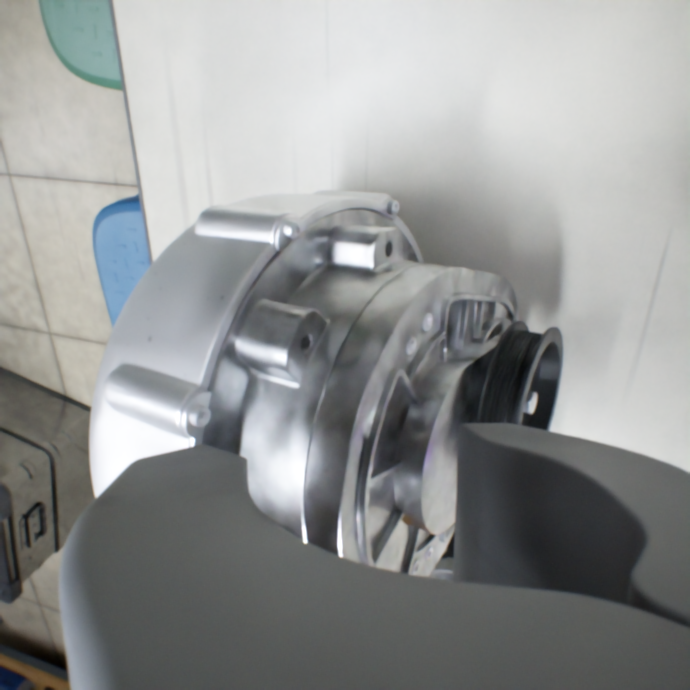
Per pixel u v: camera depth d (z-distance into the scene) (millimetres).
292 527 166
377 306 167
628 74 217
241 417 170
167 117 289
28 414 1498
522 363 205
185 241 186
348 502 156
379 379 157
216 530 70
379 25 238
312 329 162
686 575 60
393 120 253
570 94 226
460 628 52
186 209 308
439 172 256
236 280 164
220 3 256
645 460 92
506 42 226
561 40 220
